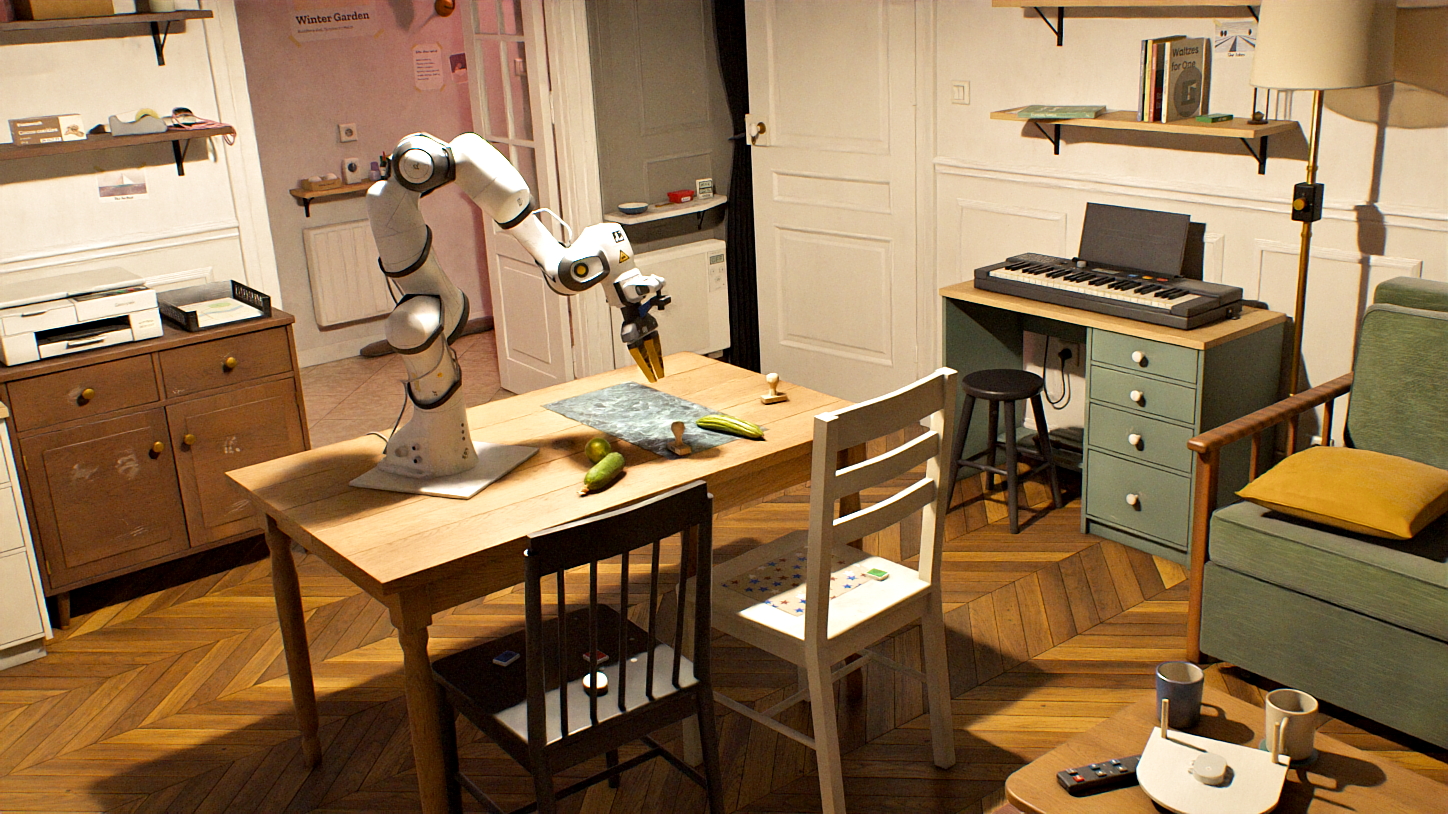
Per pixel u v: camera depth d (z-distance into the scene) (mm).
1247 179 4163
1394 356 3578
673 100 5585
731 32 5626
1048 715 3415
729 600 3072
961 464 4546
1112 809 2320
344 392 6271
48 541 4031
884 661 3286
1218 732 2522
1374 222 3883
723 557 4382
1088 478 4344
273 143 6381
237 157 4554
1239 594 3421
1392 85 3774
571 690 2737
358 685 3733
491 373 6437
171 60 4383
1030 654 3702
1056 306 4342
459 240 7067
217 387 4241
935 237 5193
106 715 3660
